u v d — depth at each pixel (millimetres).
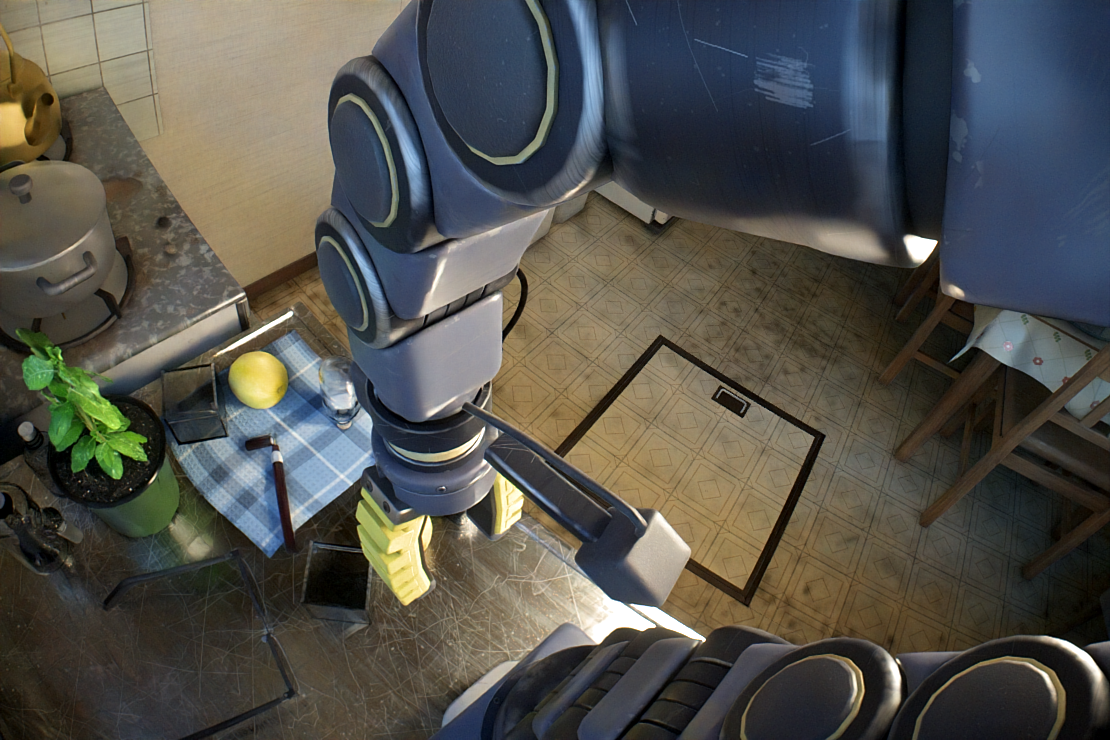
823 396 1741
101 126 751
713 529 1268
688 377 1684
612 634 241
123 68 897
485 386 197
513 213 101
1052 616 1136
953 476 1546
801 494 1409
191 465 433
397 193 113
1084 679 79
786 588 1161
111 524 328
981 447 1667
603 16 70
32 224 430
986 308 1381
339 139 120
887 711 102
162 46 962
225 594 349
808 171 59
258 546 399
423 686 349
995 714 82
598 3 71
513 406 1434
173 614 311
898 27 51
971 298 55
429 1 93
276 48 1215
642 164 74
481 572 459
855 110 53
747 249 2314
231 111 1169
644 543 152
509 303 1741
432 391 165
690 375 1693
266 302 1431
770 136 60
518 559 481
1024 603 1173
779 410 1652
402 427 173
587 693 178
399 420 179
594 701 171
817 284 2233
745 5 59
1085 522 1156
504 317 1688
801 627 1076
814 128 56
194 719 246
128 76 912
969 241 51
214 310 591
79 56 808
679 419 1542
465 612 420
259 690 292
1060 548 1180
